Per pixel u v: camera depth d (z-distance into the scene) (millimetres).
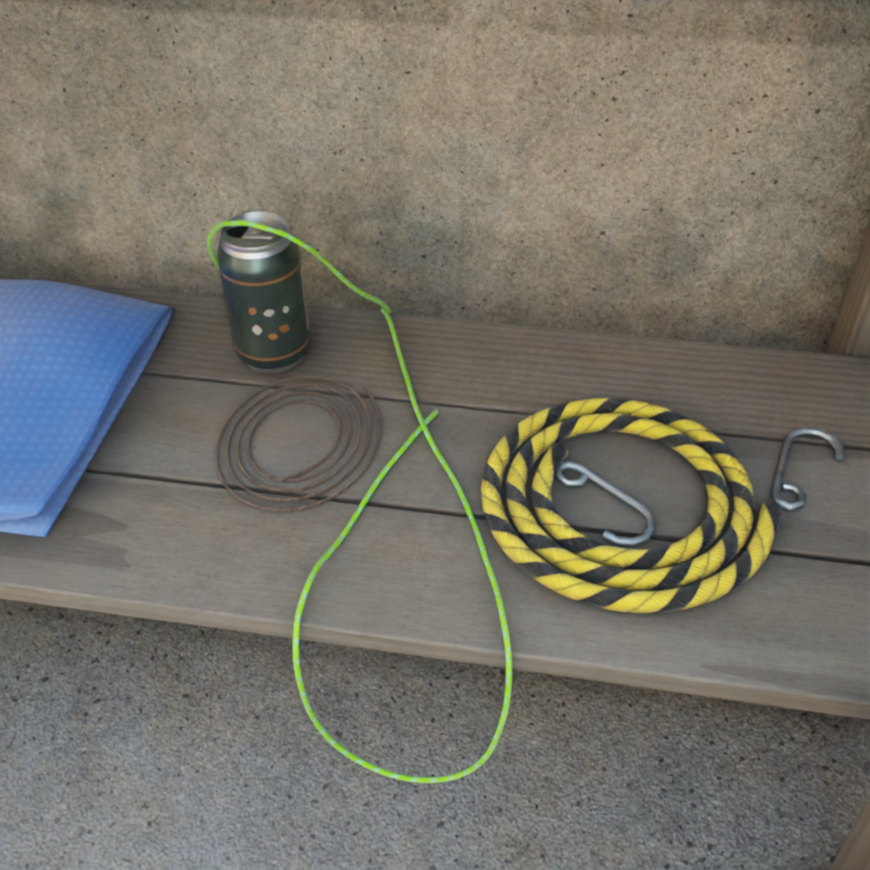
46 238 879
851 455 645
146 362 721
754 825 699
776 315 806
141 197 833
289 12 706
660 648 543
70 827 705
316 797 718
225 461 650
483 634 551
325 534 604
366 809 711
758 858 683
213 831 702
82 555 595
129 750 747
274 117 762
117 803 717
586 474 630
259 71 739
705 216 757
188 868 684
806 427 658
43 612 838
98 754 745
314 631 559
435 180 775
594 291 819
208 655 805
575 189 760
